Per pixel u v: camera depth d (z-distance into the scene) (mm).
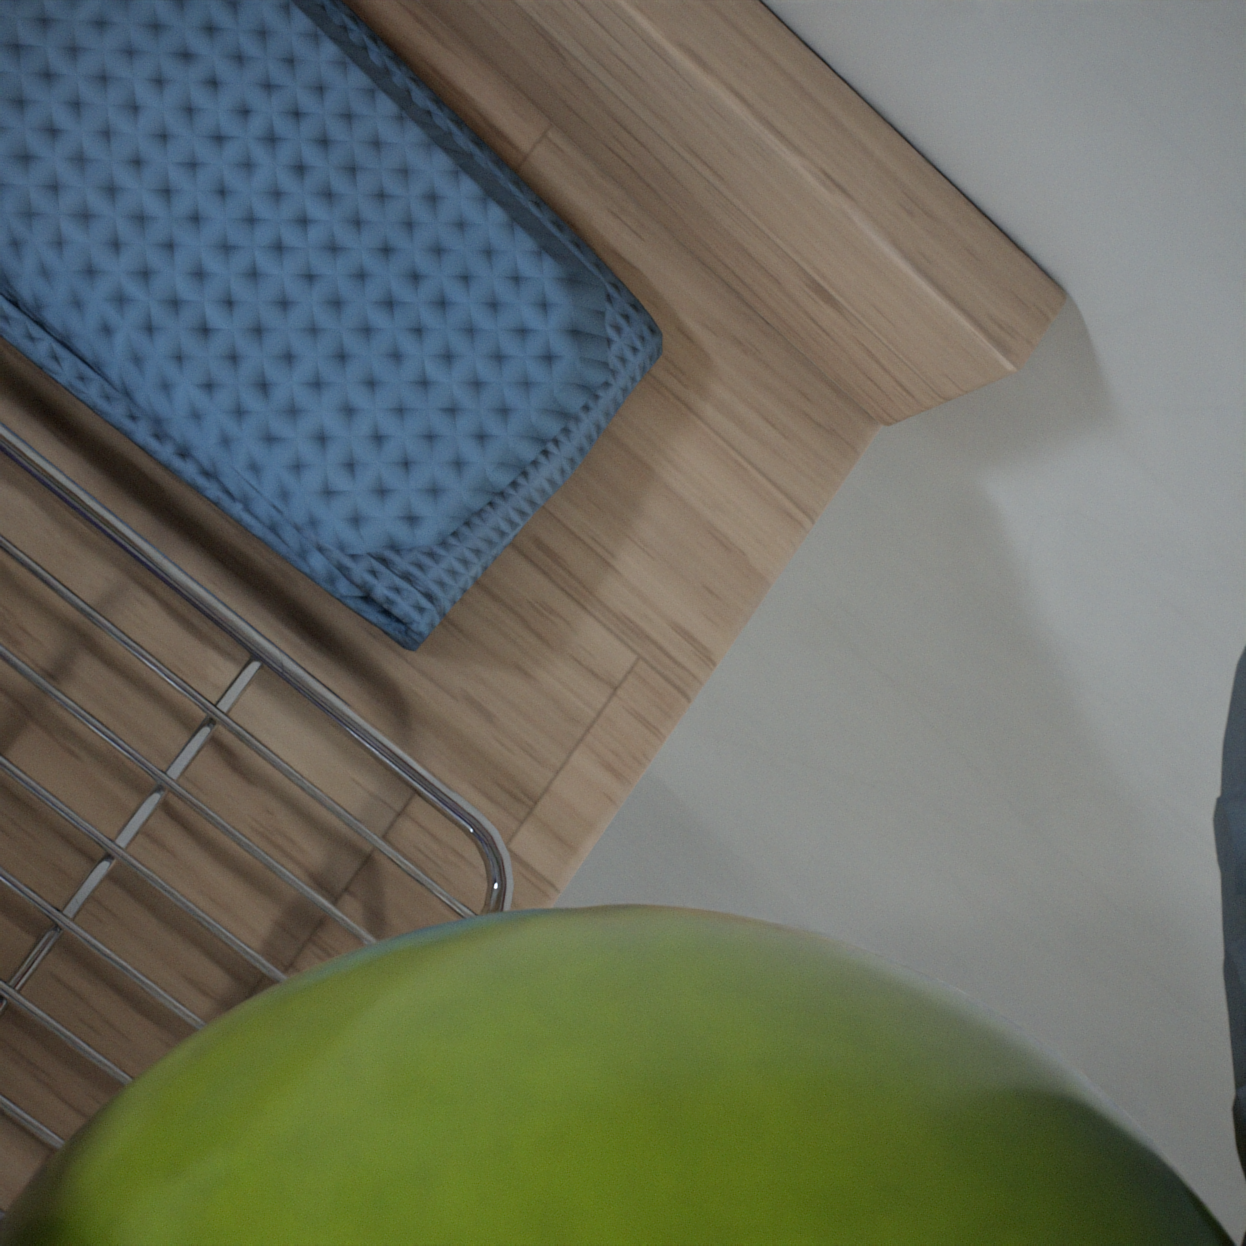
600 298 450
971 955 717
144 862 418
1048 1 396
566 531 455
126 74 417
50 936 392
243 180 422
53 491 401
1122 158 416
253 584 431
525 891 443
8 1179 403
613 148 458
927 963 740
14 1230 64
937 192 441
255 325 420
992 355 443
